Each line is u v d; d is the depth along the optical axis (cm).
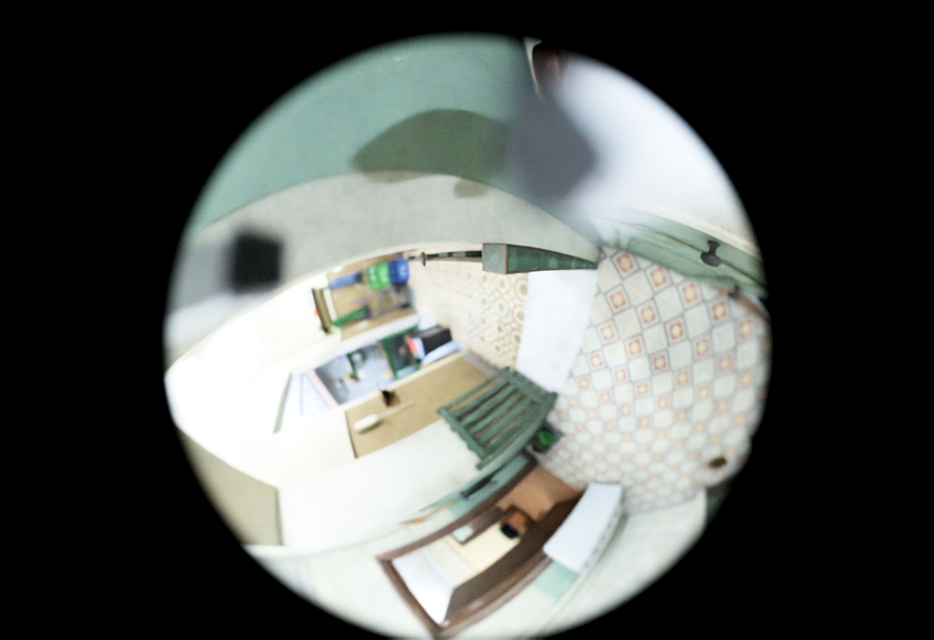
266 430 54.7
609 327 65.6
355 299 247.3
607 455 73.9
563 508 107.7
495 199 12.1
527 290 104.9
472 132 6.2
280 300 136.1
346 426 97.5
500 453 75.9
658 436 37.1
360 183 5.3
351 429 96.8
